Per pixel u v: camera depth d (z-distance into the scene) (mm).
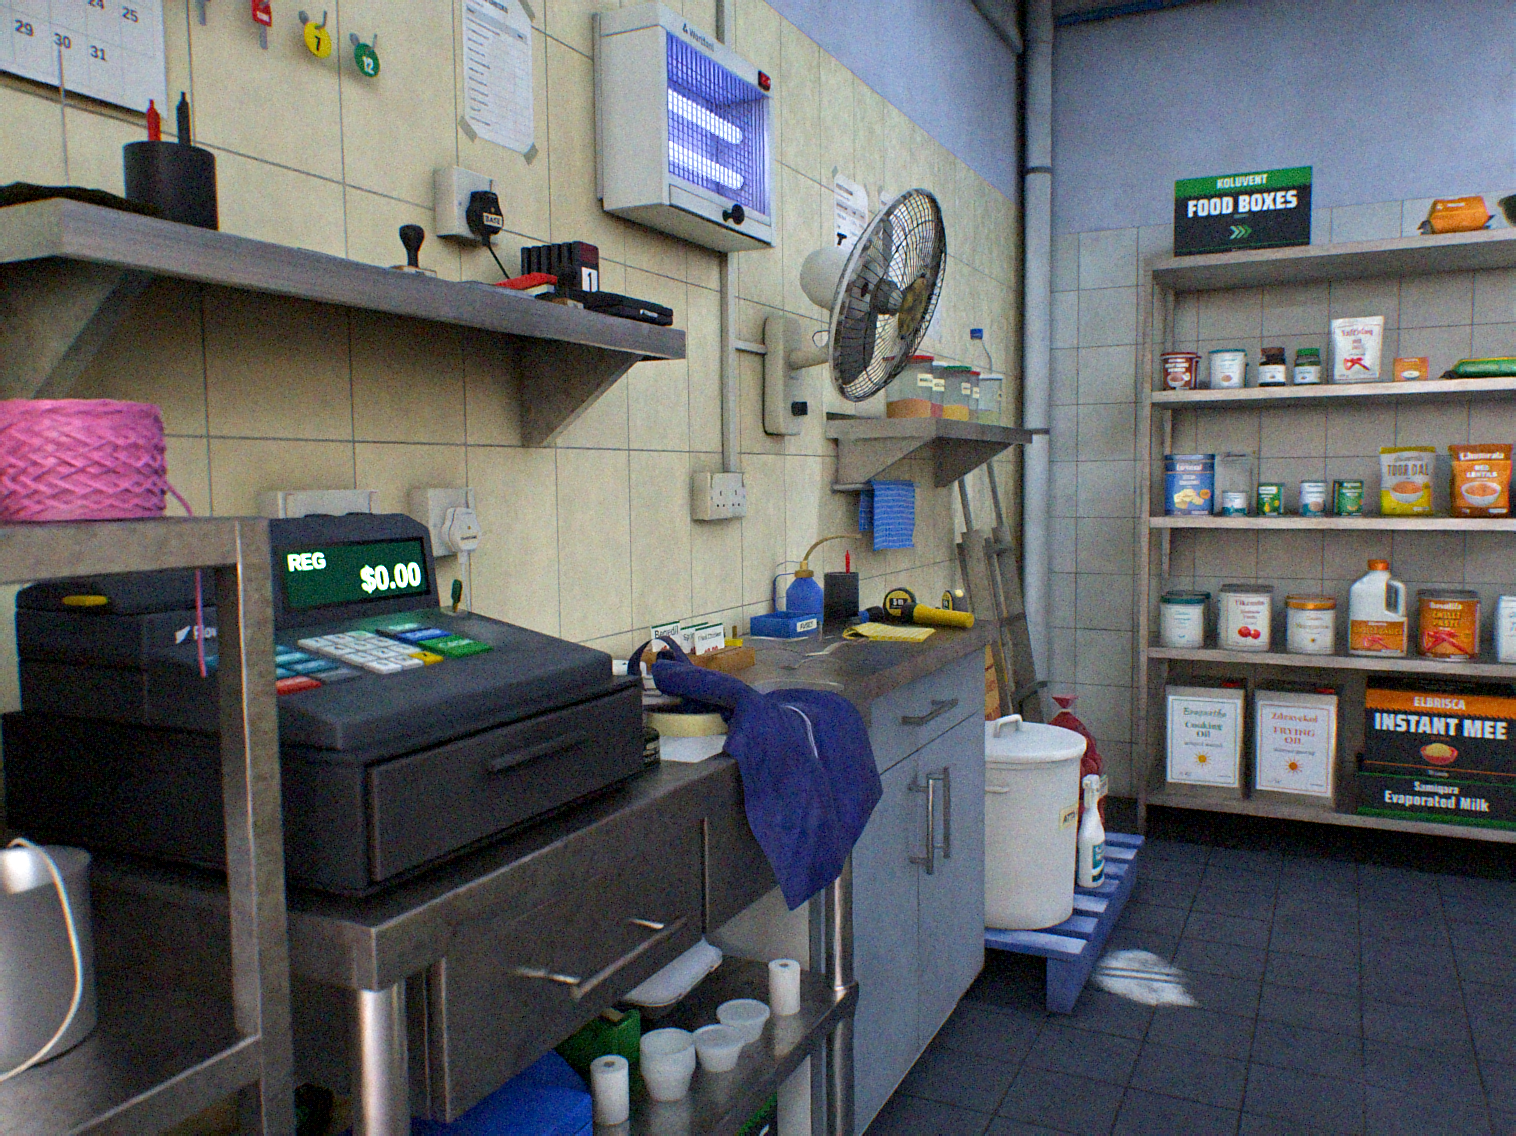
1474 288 3616
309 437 1341
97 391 1112
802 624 2252
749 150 2128
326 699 849
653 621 2019
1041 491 4145
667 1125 1241
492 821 910
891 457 2674
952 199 3467
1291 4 3780
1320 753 3478
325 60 1349
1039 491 4142
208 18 1210
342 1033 887
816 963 1726
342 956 783
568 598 1796
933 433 2556
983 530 3848
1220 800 3568
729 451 2222
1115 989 2630
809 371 2578
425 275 1260
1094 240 4103
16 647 1050
